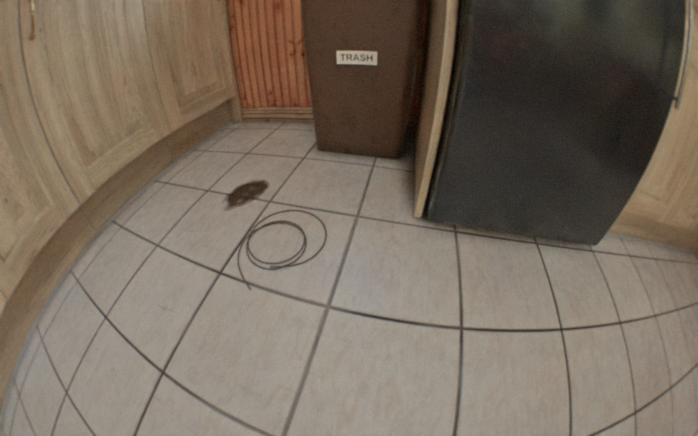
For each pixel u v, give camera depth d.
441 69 0.348
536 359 0.278
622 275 0.358
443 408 0.250
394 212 0.593
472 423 0.221
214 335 0.339
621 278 0.352
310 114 1.064
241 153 0.866
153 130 0.635
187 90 0.743
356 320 0.379
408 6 0.459
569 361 0.252
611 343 0.238
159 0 0.436
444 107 0.392
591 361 0.231
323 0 0.489
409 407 0.259
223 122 1.092
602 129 0.252
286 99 1.049
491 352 0.310
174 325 0.339
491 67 0.278
